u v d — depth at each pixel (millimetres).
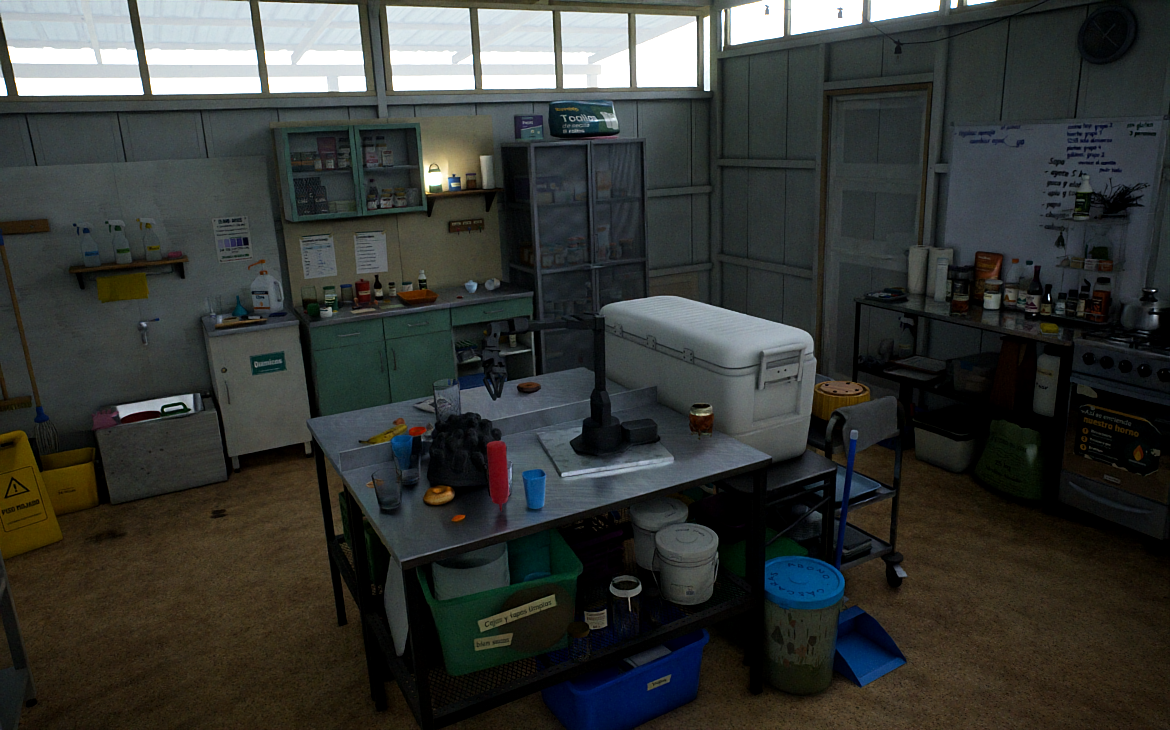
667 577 2758
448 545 2164
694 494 4152
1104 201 4048
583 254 5983
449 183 5639
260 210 5189
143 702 2966
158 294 5005
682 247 6916
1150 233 3940
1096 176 4121
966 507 4219
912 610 3353
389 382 5303
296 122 5182
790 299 6343
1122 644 3089
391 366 5283
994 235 4666
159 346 5069
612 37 7900
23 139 4567
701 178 6861
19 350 4715
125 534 4266
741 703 2852
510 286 5864
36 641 3362
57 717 2906
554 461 2653
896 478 3434
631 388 3475
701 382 3001
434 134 5629
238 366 4853
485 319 5535
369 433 3009
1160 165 3856
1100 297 4040
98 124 4722
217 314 5195
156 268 4970
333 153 5238
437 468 2484
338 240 5466
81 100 4622
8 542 4060
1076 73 4188
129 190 4813
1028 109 4438
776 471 3028
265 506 4539
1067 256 4180
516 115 5626
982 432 4610
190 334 5142
